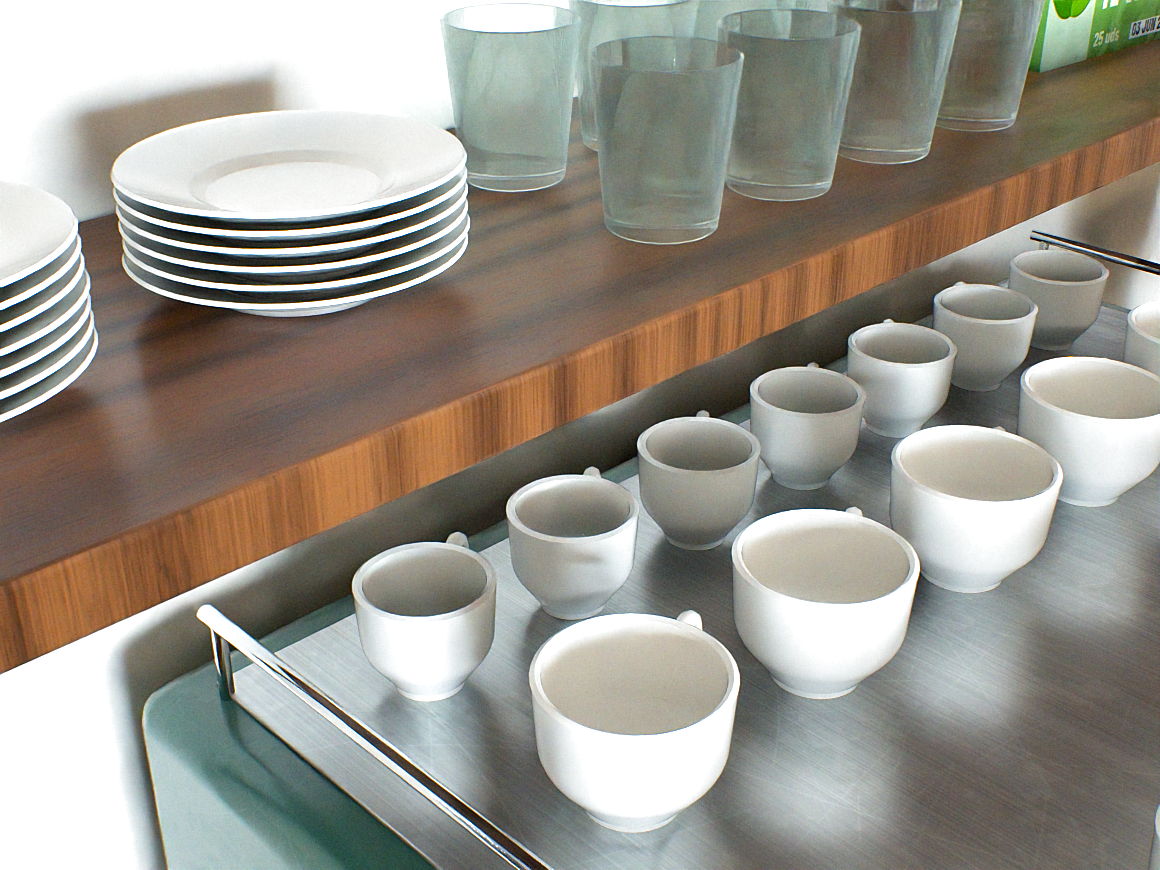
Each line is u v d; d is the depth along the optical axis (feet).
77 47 1.894
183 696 2.105
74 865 2.346
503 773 1.942
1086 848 1.818
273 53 2.101
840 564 2.178
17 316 1.346
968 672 2.136
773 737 2.007
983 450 2.399
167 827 2.179
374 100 2.254
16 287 1.374
